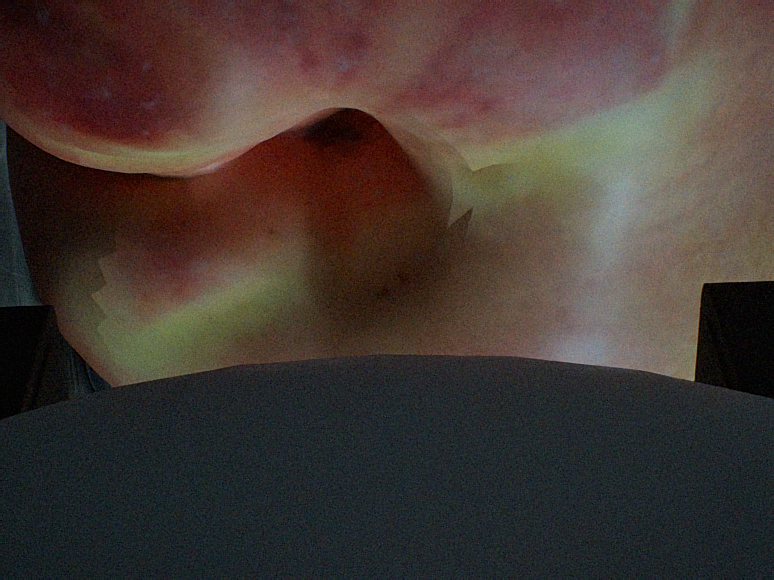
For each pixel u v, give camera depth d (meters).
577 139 0.133
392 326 0.144
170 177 0.146
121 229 0.147
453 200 0.140
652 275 0.142
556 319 0.141
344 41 0.125
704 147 0.137
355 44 0.126
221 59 0.126
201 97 0.128
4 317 0.101
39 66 0.130
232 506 0.061
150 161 0.141
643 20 0.126
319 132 0.148
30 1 0.128
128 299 0.150
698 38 0.129
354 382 0.068
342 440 0.064
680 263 0.143
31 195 0.156
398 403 0.066
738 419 0.068
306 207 0.147
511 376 0.069
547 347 0.142
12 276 0.237
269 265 0.146
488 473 0.062
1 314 0.101
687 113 0.133
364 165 0.148
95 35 0.127
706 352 0.101
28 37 0.129
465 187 0.138
